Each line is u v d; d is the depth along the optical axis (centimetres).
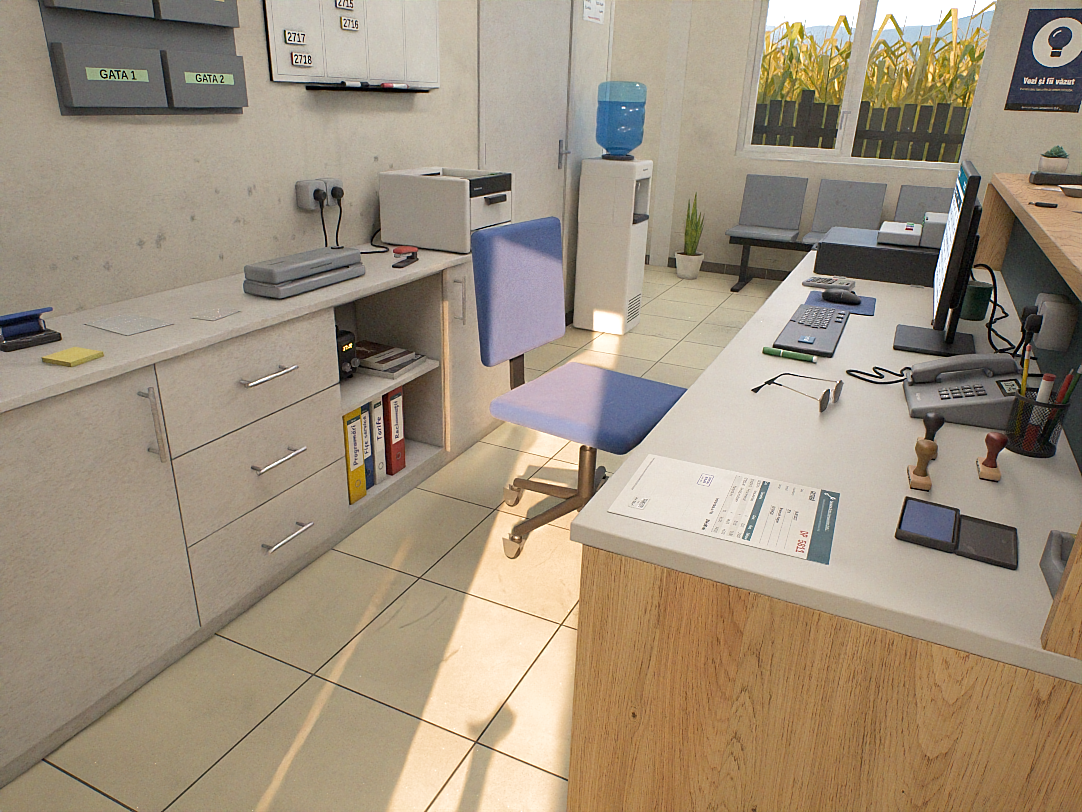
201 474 176.7
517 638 197.0
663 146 607.2
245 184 223.1
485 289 211.9
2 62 159.4
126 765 156.6
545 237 231.7
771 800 105.5
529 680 183.0
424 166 301.4
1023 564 98.0
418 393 277.1
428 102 295.6
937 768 92.8
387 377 249.9
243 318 183.0
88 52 171.3
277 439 197.3
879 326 202.1
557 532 245.5
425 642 194.4
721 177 596.5
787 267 598.0
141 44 185.6
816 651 94.5
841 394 153.6
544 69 376.5
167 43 191.7
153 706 171.6
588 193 425.8
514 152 365.5
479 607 208.4
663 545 99.5
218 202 215.7
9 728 146.1
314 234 253.1
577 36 402.1
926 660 88.7
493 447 302.9
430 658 189.0
